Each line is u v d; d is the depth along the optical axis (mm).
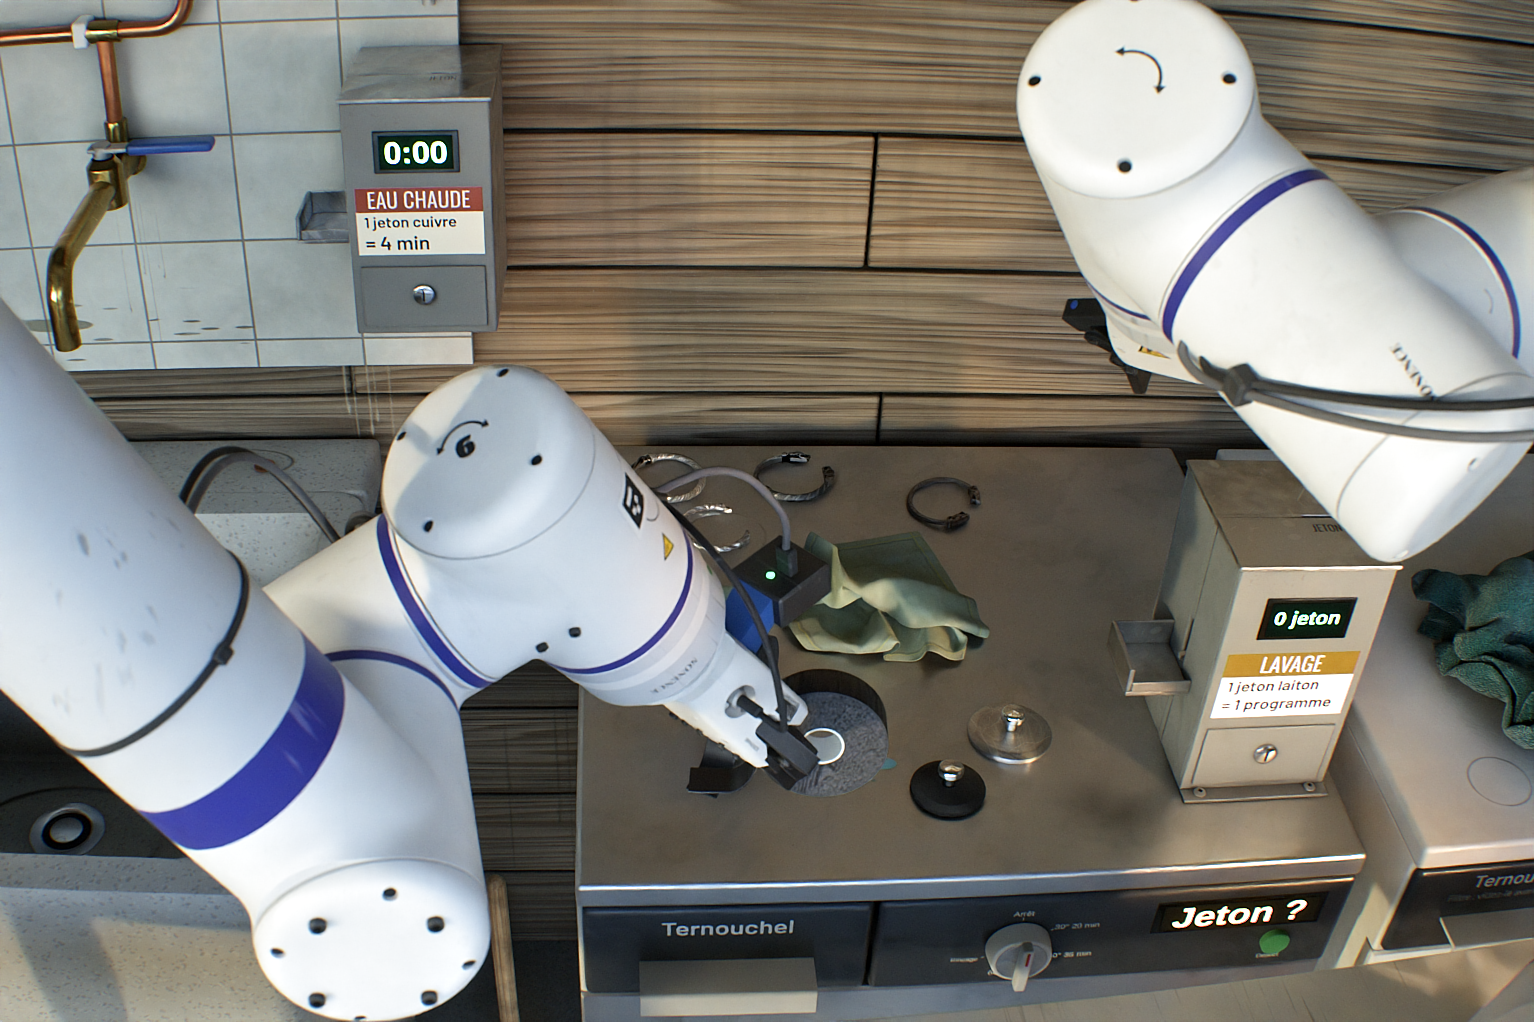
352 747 606
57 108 1343
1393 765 1233
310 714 588
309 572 752
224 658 549
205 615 548
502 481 685
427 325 1359
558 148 1425
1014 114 1436
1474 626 1317
